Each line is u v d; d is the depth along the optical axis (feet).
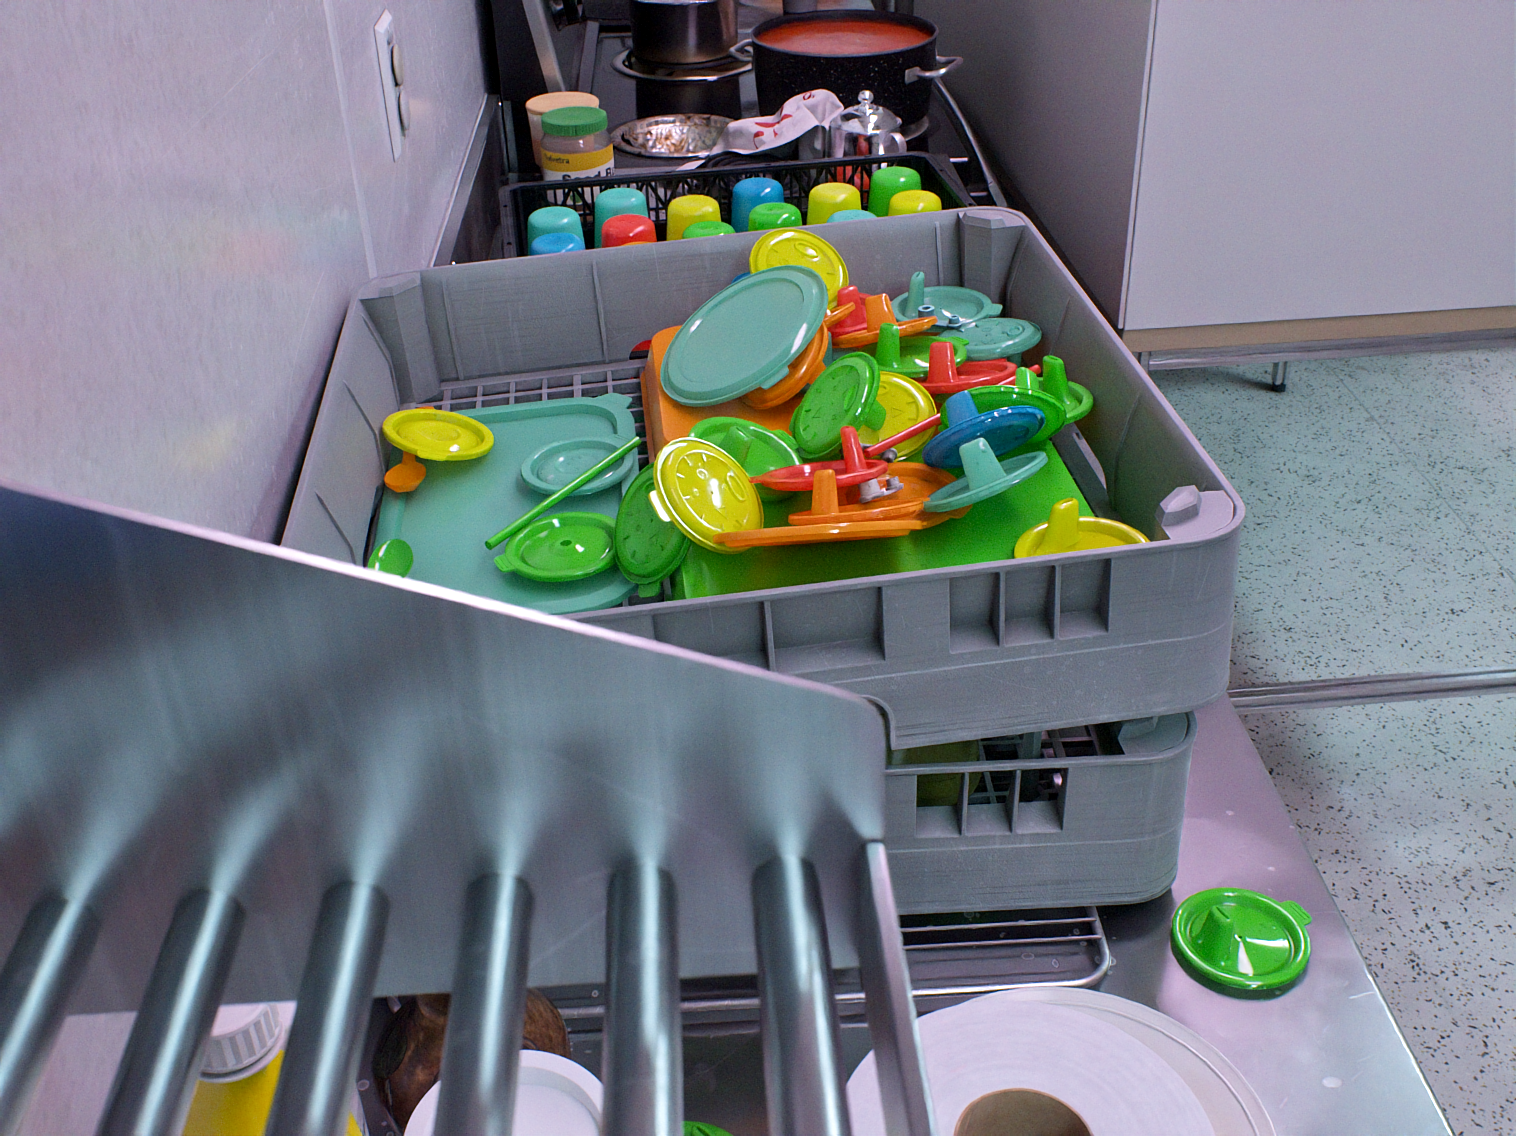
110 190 2.270
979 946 2.928
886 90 7.016
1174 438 2.864
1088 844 2.864
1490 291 6.255
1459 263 6.177
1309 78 5.727
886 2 12.370
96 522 0.742
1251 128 5.807
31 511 0.737
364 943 0.838
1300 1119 2.583
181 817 0.840
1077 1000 2.746
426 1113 2.035
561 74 6.699
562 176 6.183
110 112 2.287
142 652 0.782
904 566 2.863
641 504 3.037
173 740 0.812
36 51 2.034
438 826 0.853
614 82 8.205
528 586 3.093
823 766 0.846
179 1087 0.765
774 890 0.857
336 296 3.685
